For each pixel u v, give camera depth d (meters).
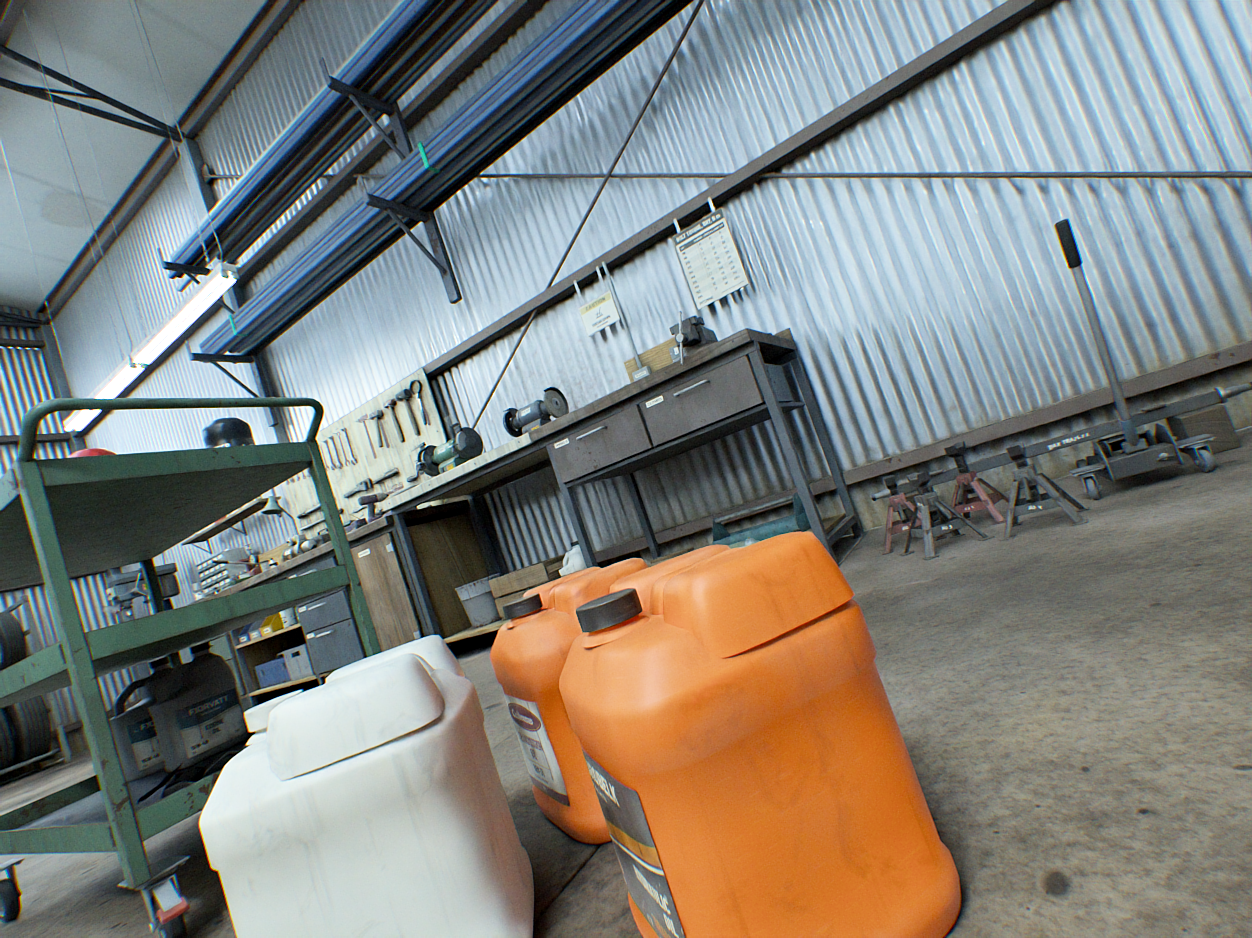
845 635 0.562
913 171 2.807
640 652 0.533
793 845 0.508
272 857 0.623
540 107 3.472
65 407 1.080
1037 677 0.967
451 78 3.956
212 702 1.735
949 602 1.488
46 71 4.749
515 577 3.371
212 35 4.930
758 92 3.110
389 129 4.233
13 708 5.625
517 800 1.192
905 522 2.384
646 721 0.498
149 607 6.027
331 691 0.662
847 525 2.775
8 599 6.493
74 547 1.576
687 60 3.275
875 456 3.017
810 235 3.056
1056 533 1.780
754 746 0.515
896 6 2.768
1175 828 0.582
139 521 1.543
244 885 0.621
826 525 2.713
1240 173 2.249
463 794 0.683
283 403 1.414
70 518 1.328
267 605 1.337
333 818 0.631
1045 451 2.424
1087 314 1.851
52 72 4.774
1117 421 2.304
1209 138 2.316
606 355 3.698
